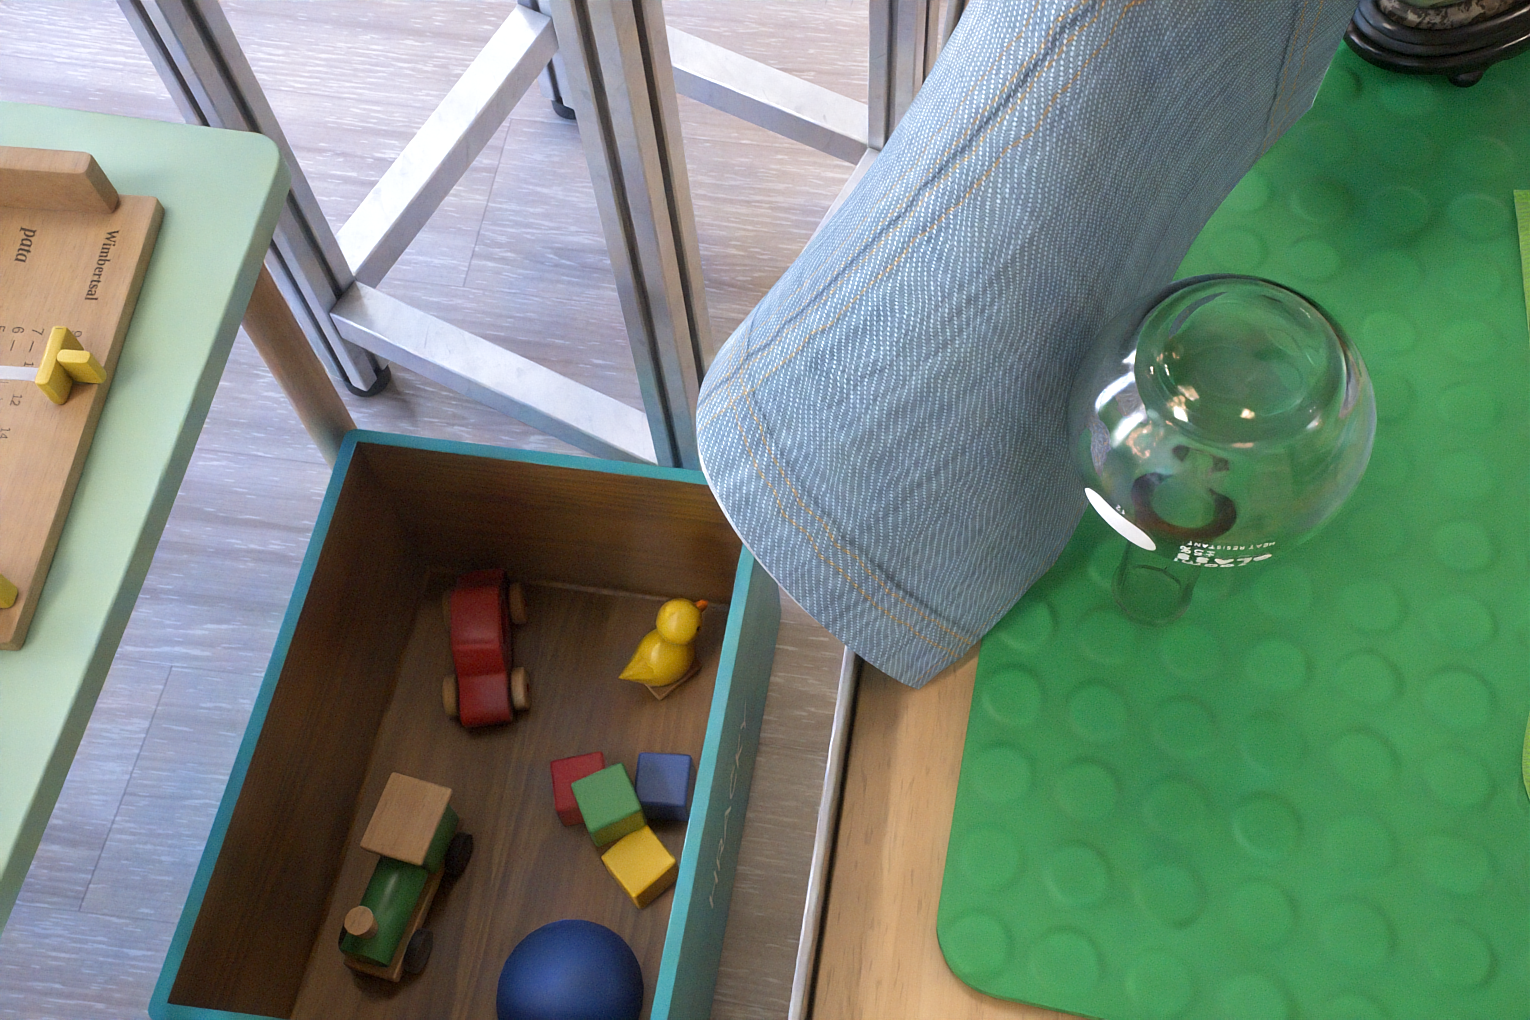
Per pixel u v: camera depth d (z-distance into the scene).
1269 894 0.413
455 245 1.506
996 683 0.441
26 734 0.817
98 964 1.229
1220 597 0.449
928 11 1.236
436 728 1.284
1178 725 0.433
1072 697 0.438
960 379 0.374
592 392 1.268
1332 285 0.492
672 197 0.950
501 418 1.422
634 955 1.149
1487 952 0.406
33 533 0.852
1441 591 0.447
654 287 0.998
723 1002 1.194
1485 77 0.524
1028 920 0.412
